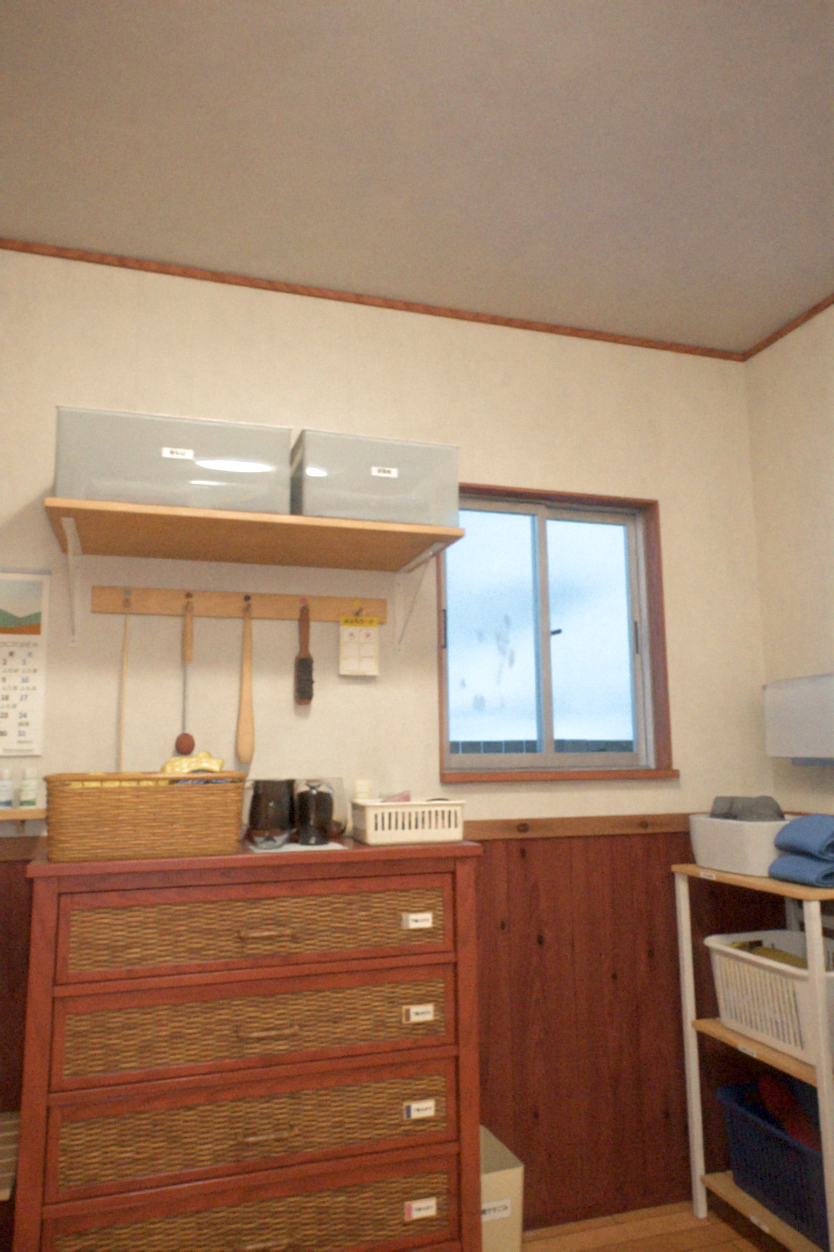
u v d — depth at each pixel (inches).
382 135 68.64
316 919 64.66
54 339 82.21
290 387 88.74
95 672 79.12
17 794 75.76
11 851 74.37
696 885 94.60
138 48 60.11
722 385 105.75
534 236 82.18
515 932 87.55
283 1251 60.83
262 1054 62.20
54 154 70.50
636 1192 87.58
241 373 87.35
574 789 92.11
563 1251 80.17
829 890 73.57
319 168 72.40
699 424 103.87
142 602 80.63
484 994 85.66
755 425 104.79
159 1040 60.19
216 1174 59.93
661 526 100.17
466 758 91.51
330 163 71.80
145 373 84.39
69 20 57.83
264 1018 62.59
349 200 76.58
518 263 86.65
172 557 81.72
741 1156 82.63
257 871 63.23
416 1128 64.66
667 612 98.77
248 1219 60.36
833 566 92.21
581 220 79.81
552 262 86.54
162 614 81.08
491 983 86.03
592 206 77.80
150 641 80.98
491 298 93.22
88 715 78.43
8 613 77.25
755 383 105.07
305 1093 62.73
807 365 96.90
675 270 88.26
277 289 89.36
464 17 57.83
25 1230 55.51
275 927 63.71
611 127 68.07
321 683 85.37
